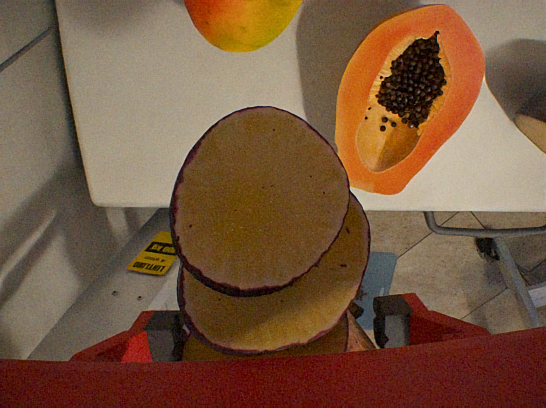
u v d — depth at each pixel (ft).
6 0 1.351
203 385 0.267
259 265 0.365
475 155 1.479
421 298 5.256
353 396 0.245
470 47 1.031
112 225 2.408
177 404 0.248
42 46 1.624
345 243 0.413
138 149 1.555
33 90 1.588
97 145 1.557
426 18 1.003
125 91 1.454
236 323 0.389
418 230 4.801
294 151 0.394
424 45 1.059
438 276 5.083
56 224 1.803
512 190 1.532
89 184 1.645
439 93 1.139
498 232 1.693
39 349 1.267
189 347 0.441
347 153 1.328
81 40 1.375
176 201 0.360
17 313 1.494
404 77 1.164
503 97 1.373
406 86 1.183
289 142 0.395
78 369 0.289
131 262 1.555
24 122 1.541
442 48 1.049
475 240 4.814
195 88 1.437
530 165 1.479
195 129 1.506
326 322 0.400
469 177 1.521
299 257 0.375
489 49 1.303
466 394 0.232
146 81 1.434
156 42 1.369
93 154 1.576
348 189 0.399
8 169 1.453
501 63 1.320
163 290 1.445
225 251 0.361
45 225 1.713
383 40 1.064
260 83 1.416
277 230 0.375
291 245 0.376
